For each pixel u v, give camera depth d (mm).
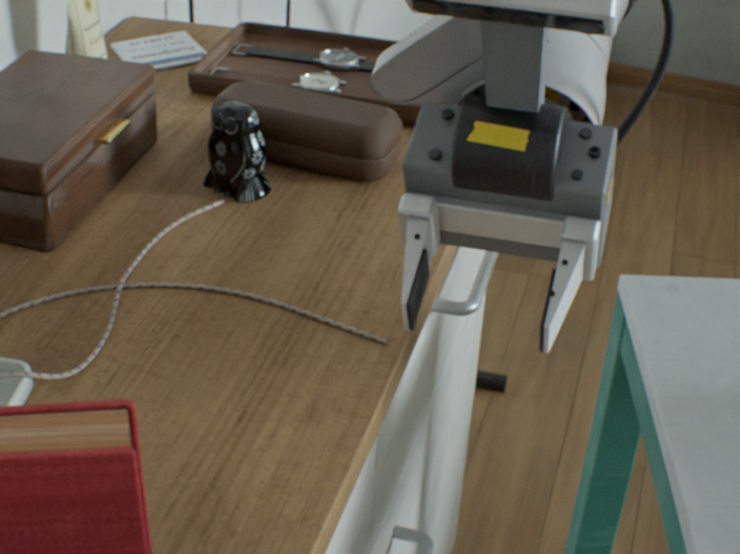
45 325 804
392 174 1005
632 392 963
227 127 930
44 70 985
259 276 867
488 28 509
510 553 1719
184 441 711
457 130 540
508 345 2160
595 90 585
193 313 824
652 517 1788
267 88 1022
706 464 816
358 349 797
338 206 956
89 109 921
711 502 783
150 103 1006
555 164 530
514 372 2093
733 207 2635
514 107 539
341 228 928
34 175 845
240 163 941
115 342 792
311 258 890
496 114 539
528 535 1752
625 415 1061
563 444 1934
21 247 887
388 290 858
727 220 2583
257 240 908
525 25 495
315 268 878
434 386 1089
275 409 741
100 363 771
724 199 2665
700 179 2742
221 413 735
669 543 814
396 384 795
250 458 701
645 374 914
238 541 643
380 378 772
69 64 997
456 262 1080
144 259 880
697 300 994
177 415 731
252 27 1233
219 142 943
